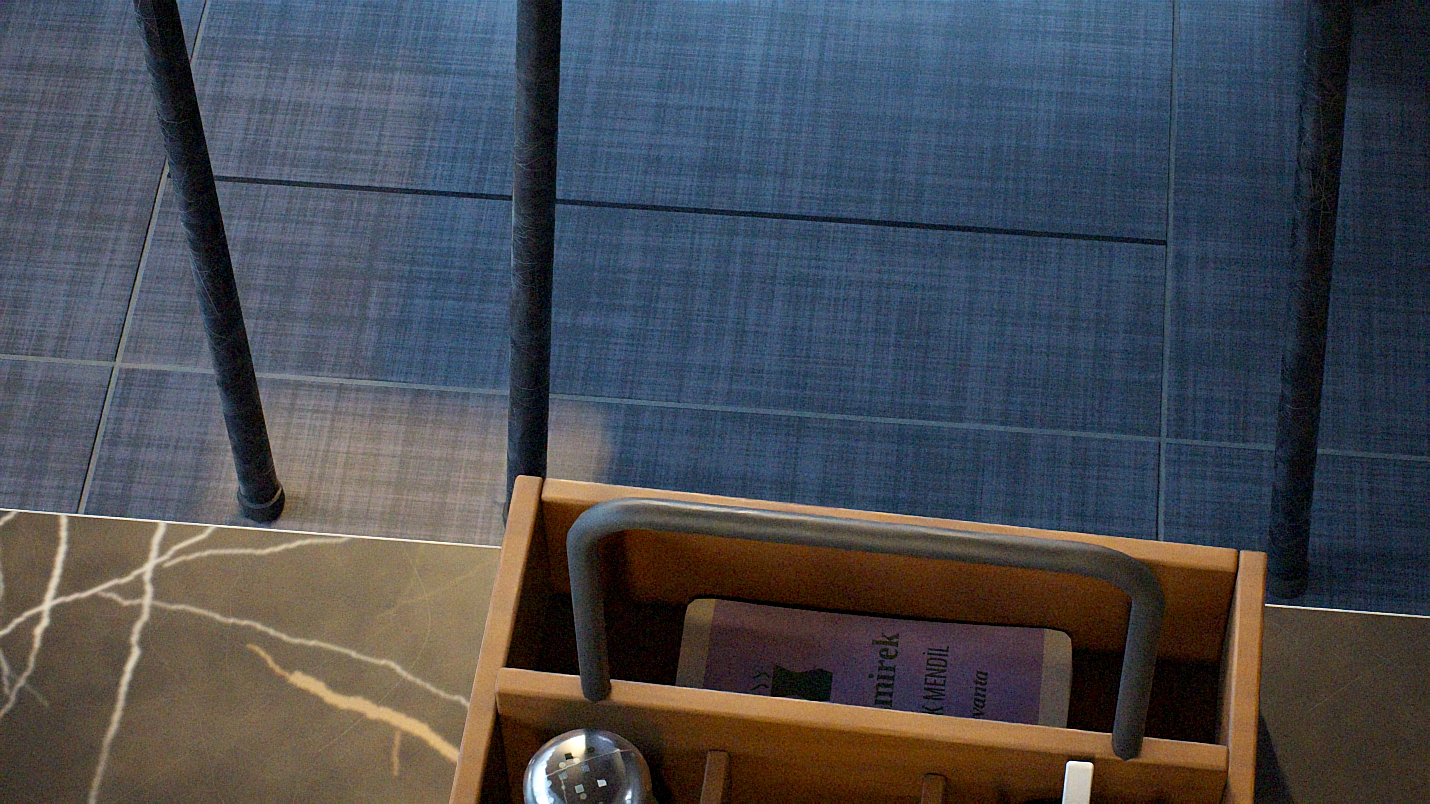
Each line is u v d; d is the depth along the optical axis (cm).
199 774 96.9
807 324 197.3
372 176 204.3
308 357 196.7
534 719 91.0
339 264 200.6
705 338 196.9
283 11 212.1
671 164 204.4
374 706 98.0
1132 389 194.2
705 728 90.1
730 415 193.7
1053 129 205.4
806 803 92.7
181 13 212.2
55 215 203.1
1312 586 186.4
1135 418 193.0
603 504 82.8
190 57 210.1
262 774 96.8
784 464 191.7
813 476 191.2
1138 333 196.5
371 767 96.9
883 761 90.2
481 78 208.6
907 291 198.6
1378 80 207.1
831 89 207.5
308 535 101.5
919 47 209.3
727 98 207.3
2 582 100.7
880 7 211.3
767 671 95.6
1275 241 200.1
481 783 89.8
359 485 191.5
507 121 206.6
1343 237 200.2
